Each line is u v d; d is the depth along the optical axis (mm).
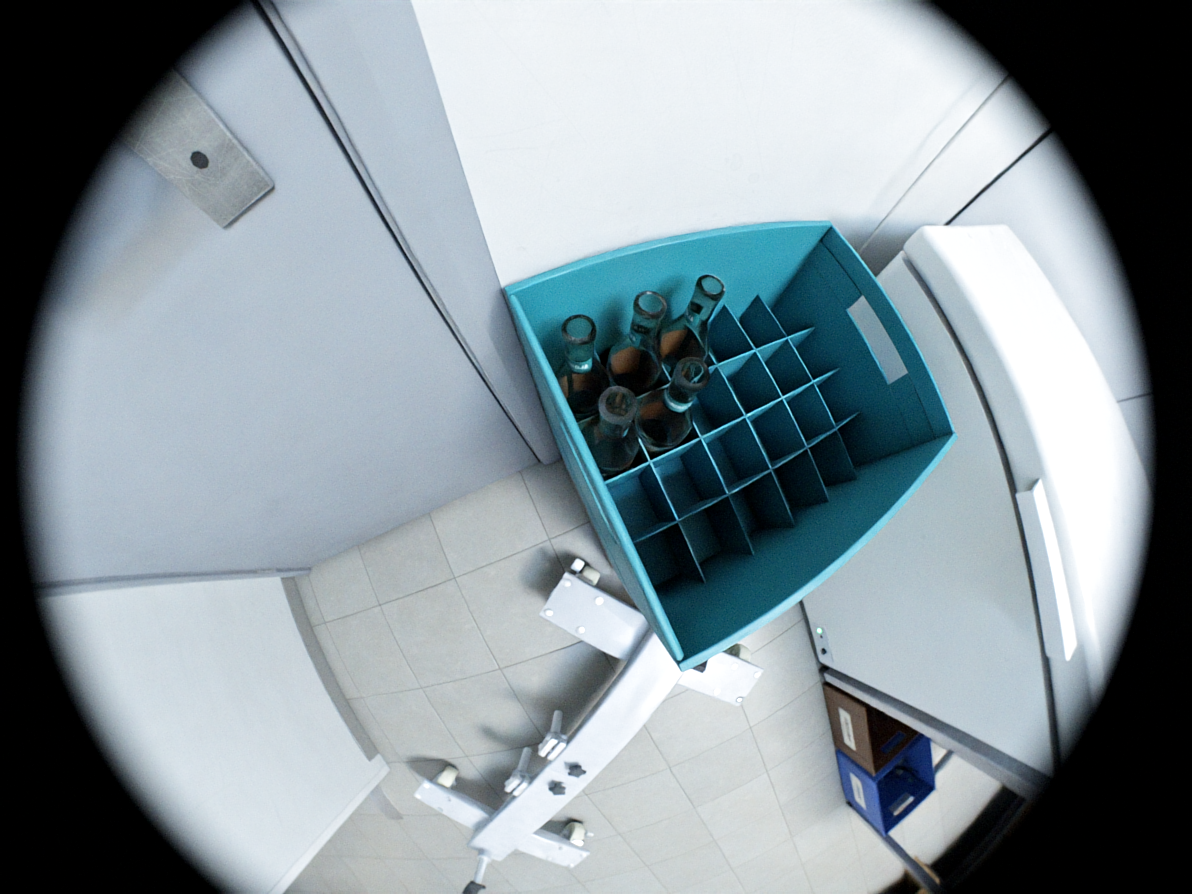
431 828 701
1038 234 206
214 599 508
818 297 377
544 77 107
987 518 231
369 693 844
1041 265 224
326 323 214
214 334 136
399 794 738
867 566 542
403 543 957
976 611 250
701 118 159
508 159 162
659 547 454
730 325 430
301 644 787
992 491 220
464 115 116
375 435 426
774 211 296
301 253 143
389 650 885
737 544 391
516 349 379
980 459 234
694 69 114
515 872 652
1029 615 164
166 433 155
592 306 318
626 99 135
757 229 271
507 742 825
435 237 188
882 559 489
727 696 722
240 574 577
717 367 399
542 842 598
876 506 243
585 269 260
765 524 433
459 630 907
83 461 97
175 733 236
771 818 696
